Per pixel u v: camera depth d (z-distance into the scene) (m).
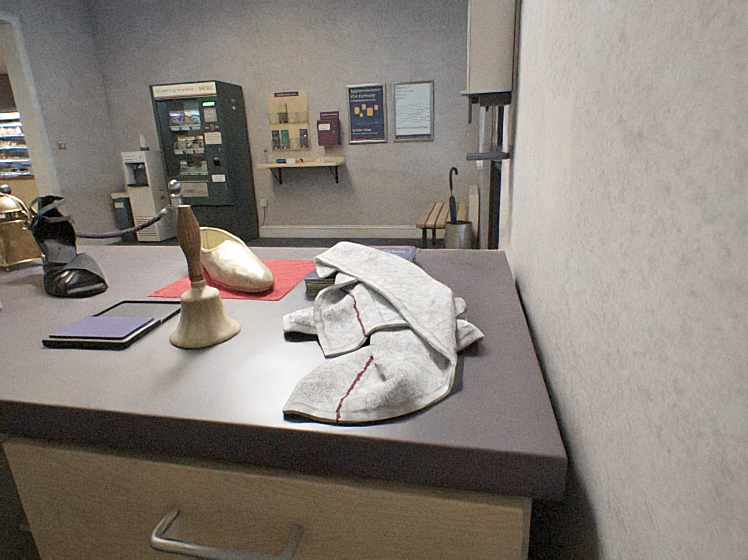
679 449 0.194
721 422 0.163
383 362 0.417
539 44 0.625
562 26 0.468
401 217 5.181
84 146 5.213
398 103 4.816
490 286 0.671
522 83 0.823
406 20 4.578
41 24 4.667
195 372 0.449
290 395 0.391
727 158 0.163
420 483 0.341
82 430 0.401
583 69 0.376
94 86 5.337
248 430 0.361
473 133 4.756
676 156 0.203
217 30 5.004
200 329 0.510
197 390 0.416
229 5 4.899
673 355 0.202
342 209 5.302
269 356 0.477
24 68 4.490
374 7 4.605
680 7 0.203
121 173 5.775
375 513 0.352
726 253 0.162
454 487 0.335
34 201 0.798
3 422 0.420
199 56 5.131
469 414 0.363
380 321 0.483
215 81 4.551
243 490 0.374
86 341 0.515
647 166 0.236
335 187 5.242
